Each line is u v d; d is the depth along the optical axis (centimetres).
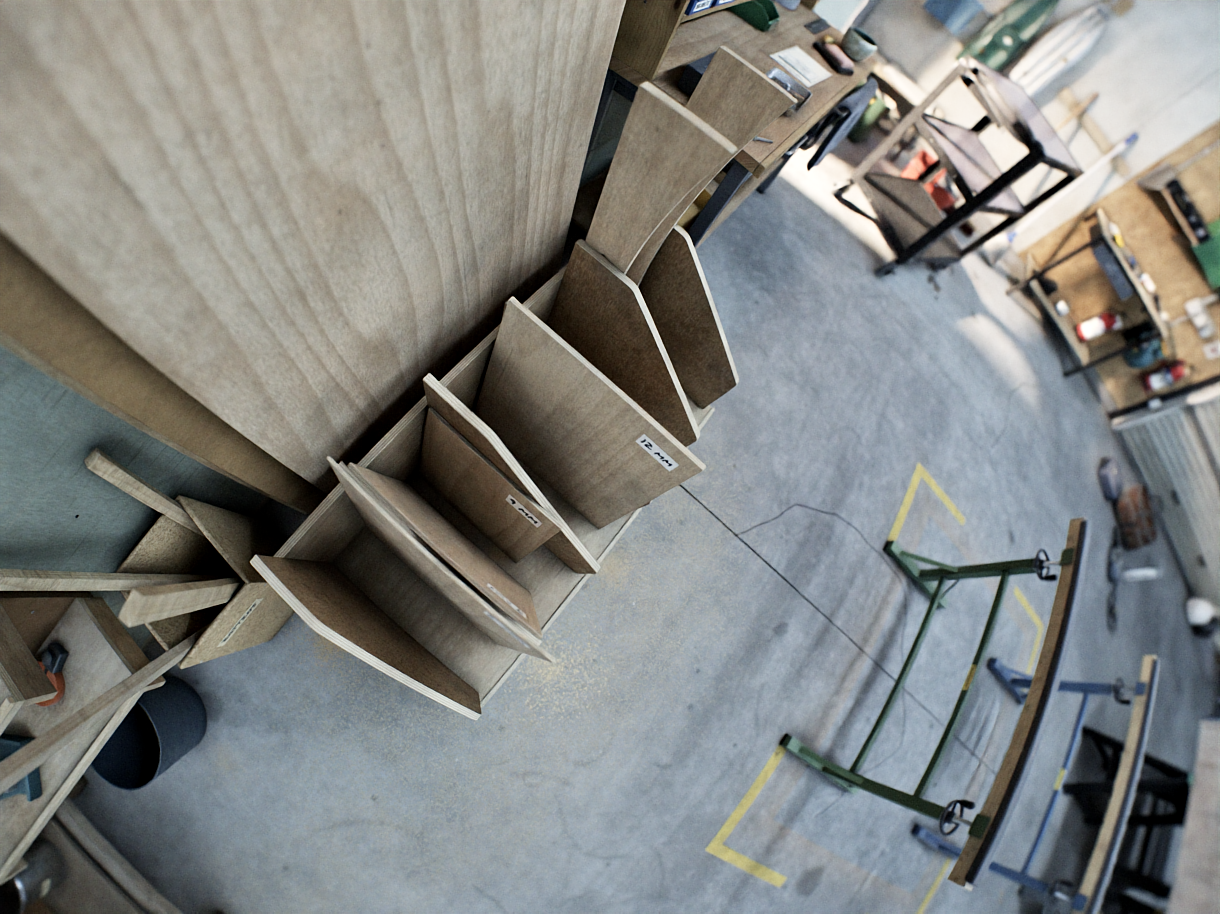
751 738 145.2
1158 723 218.0
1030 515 213.3
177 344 45.8
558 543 115.8
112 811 86.6
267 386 66.6
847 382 196.1
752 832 135.3
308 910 95.8
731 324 187.5
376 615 107.5
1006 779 83.3
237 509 114.0
